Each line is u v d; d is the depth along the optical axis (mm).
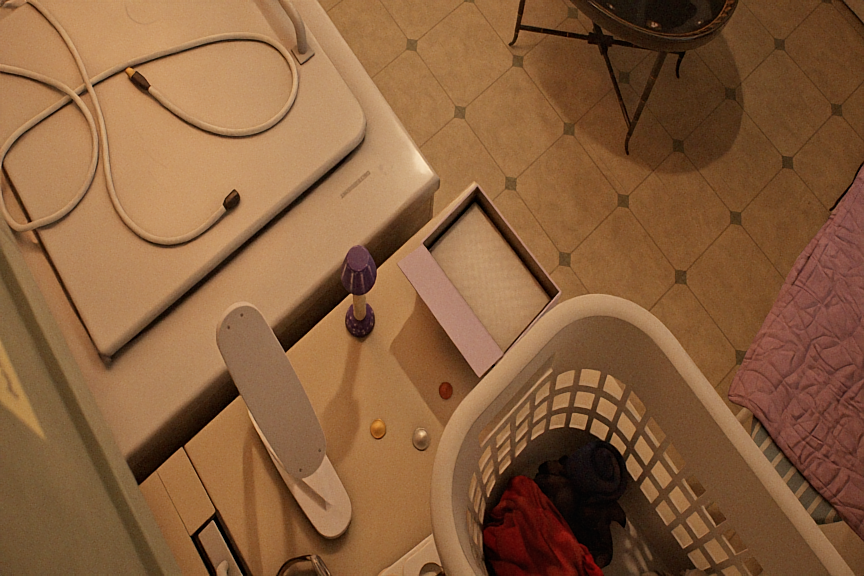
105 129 1164
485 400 849
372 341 1108
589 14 1934
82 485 380
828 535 1690
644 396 934
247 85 1205
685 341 2112
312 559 976
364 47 2363
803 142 2327
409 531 1028
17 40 1211
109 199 1134
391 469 1053
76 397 445
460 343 1028
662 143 2304
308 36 1238
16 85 1186
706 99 2359
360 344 1106
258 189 1150
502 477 1024
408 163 1200
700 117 2338
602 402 1095
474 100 2321
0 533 240
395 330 1115
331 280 1150
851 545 1519
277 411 854
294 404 863
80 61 1191
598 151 2286
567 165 2266
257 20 1243
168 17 1237
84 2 1239
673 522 986
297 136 1181
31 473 306
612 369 943
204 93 1197
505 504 998
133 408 1063
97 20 1229
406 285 1137
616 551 1028
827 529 1729
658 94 2357
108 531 381
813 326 1179
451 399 1087
